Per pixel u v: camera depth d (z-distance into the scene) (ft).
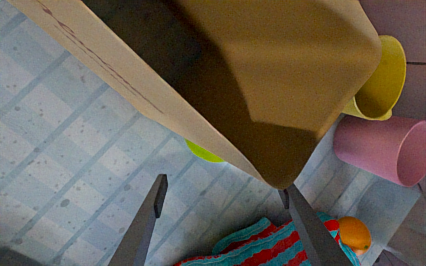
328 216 1.347
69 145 0.822
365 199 1.548
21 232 0.811
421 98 1.294
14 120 0.750
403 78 1.005
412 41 1.112
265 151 0.516
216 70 0.821
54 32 0.653
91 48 0.474
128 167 0.915
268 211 1.235
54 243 0.858
